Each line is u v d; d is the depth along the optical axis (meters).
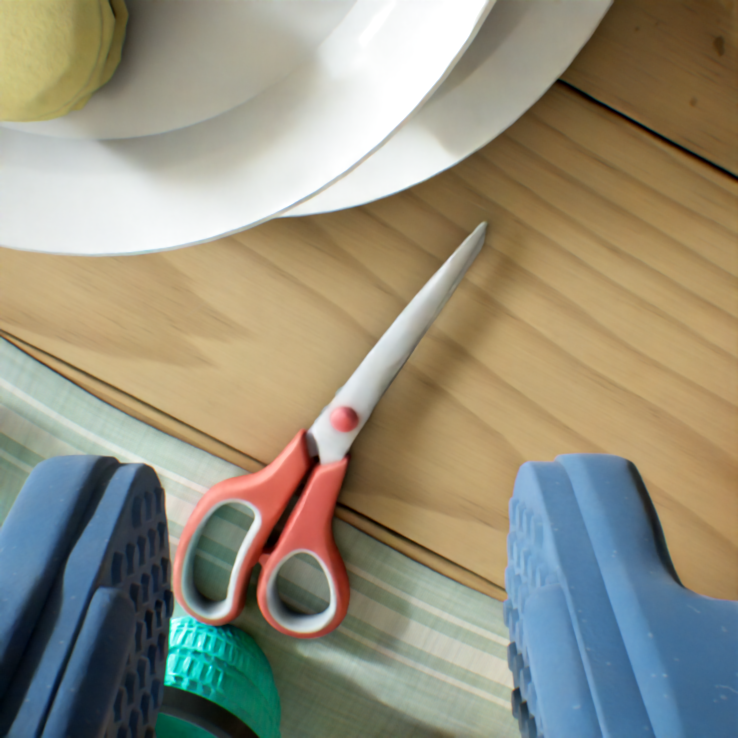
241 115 0.230
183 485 0.455
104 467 0.101
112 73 0.224
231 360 0.430
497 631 0.463
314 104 0.222
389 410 0.430
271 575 0.454
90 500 0.096
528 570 0.097
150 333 0.430
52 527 0.091
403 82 0.214
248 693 0.438
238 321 0.423
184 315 0.425
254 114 0.228
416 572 0.457
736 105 0.366
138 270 0.420
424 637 0.470
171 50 0.228
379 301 0.412
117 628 0.082
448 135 0.368
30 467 0.462
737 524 0.429
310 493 0.436
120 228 0.235
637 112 0.371
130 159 0.235
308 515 0.440
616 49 0.364
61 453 0.457
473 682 0.476
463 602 0.460
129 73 0.232
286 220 0.404
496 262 0.399
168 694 0.405
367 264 0.406
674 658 0.076
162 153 0.234
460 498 0.442
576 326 0.405
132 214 0.234
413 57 0.212
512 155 0.383
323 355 0.424
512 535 0.110
